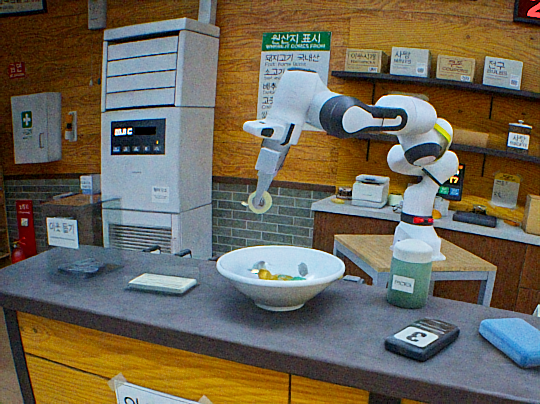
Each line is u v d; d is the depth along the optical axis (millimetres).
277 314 627
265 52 2369
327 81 2371
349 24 2206
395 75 2051
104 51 2193
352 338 580
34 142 2826
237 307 638
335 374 532
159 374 692
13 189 3228
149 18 2421
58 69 2712
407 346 540
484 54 2091
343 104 988
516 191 2338
